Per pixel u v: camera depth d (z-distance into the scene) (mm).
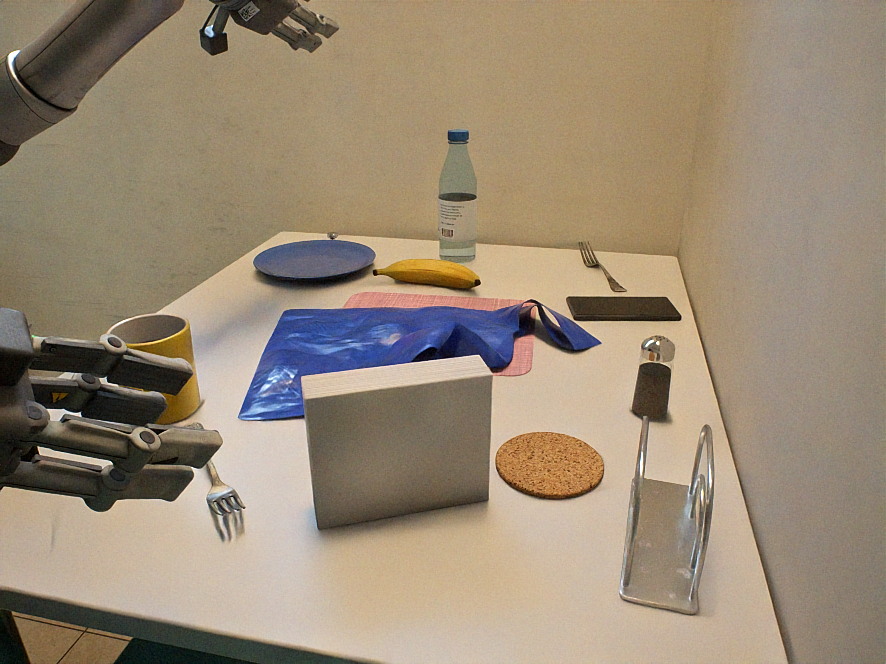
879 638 329
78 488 344
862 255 395
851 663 357
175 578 509
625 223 1225
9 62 696
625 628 467
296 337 873
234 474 627
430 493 573
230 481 617
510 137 1207
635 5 1081
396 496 565
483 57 1162
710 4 1058
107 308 1548
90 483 348
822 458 430
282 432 691
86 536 550
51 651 1311
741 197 739
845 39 452
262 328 925
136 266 1485
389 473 553
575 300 992
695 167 1106
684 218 1187
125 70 1306
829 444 421
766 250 615
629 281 1091
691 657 445
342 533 555
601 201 1218
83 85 716
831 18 484
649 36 1095
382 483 556
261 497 597
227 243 1413
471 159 1237
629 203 1210
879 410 355
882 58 388
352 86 1228
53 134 1396
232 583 505
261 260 1135
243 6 743
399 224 1317
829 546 405
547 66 1146
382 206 1309
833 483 408
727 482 616
